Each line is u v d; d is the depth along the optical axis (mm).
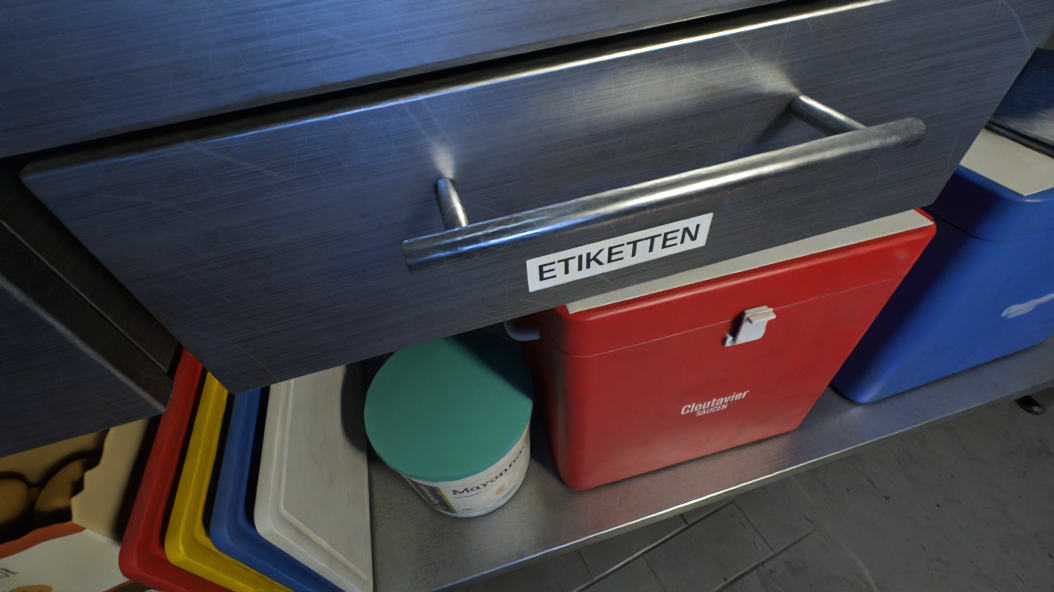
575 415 529
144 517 414
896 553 762
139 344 225
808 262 430
